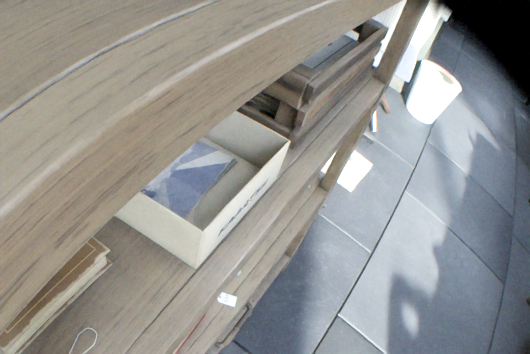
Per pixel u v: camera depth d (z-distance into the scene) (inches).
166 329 14.92
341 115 18.82
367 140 58.49
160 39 3.92
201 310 15.40
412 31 15.12
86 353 14.62
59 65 3.73
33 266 4.08
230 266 15.69
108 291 15.31
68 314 15.04
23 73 3.70
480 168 60.24
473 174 59.32
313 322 48.82
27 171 3.24
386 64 18.94
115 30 3.98
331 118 18.65
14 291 4.08
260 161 16.65
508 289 51.57
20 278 4.02
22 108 3.51
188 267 15.63
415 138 60.72
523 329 49.46
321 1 4.70
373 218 53.88
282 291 49.93
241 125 15.44
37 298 14.02
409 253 52.35
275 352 47.66
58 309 15.00
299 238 42.84
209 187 16.45
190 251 14.66
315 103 14.80
